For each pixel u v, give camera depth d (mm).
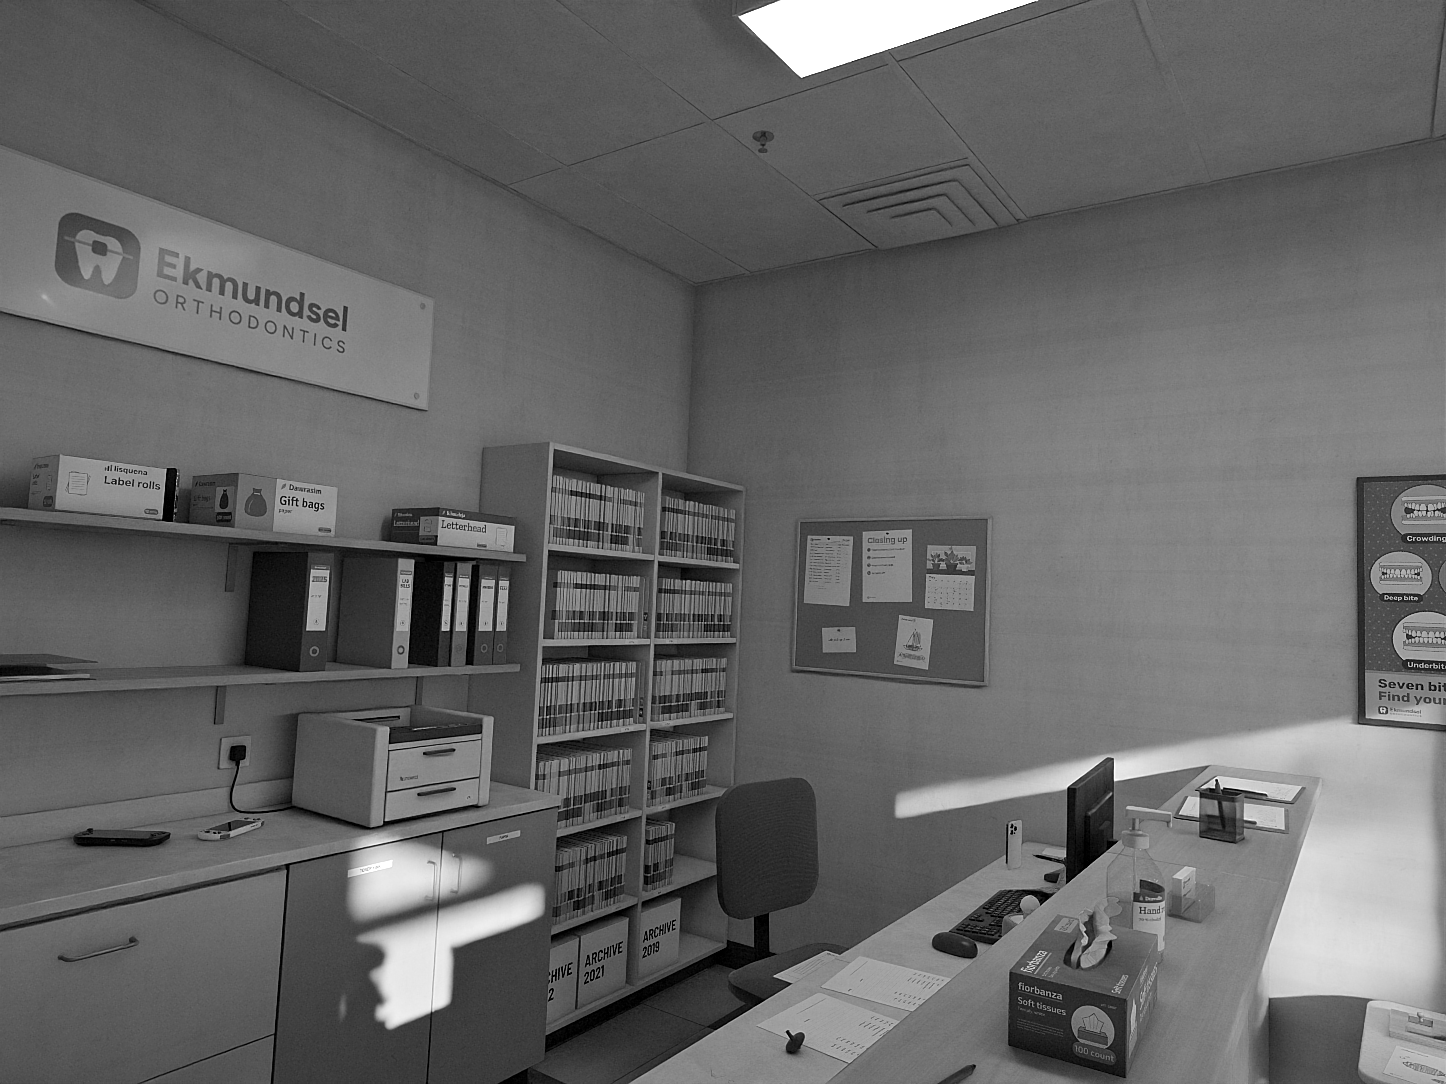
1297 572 2909
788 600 3937
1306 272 2964
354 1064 2362
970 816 3423
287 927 2219
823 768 3778
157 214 2415
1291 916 2842
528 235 3507
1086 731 3221
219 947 2088
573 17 2384
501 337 3394
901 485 3690
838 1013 1821
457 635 2856
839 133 2918
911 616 3606
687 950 3847
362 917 2384
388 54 2592
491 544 3009
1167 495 3139
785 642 3928
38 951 1806
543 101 2804
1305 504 2912
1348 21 2277
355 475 2903
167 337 2433
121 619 2357
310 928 2267
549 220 3597
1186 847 1869
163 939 1992
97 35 2322
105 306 2314
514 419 3443
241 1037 2127
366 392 2913
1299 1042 2803
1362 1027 2721
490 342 3352
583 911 3280
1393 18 2259
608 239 3843
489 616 2965
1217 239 3118
